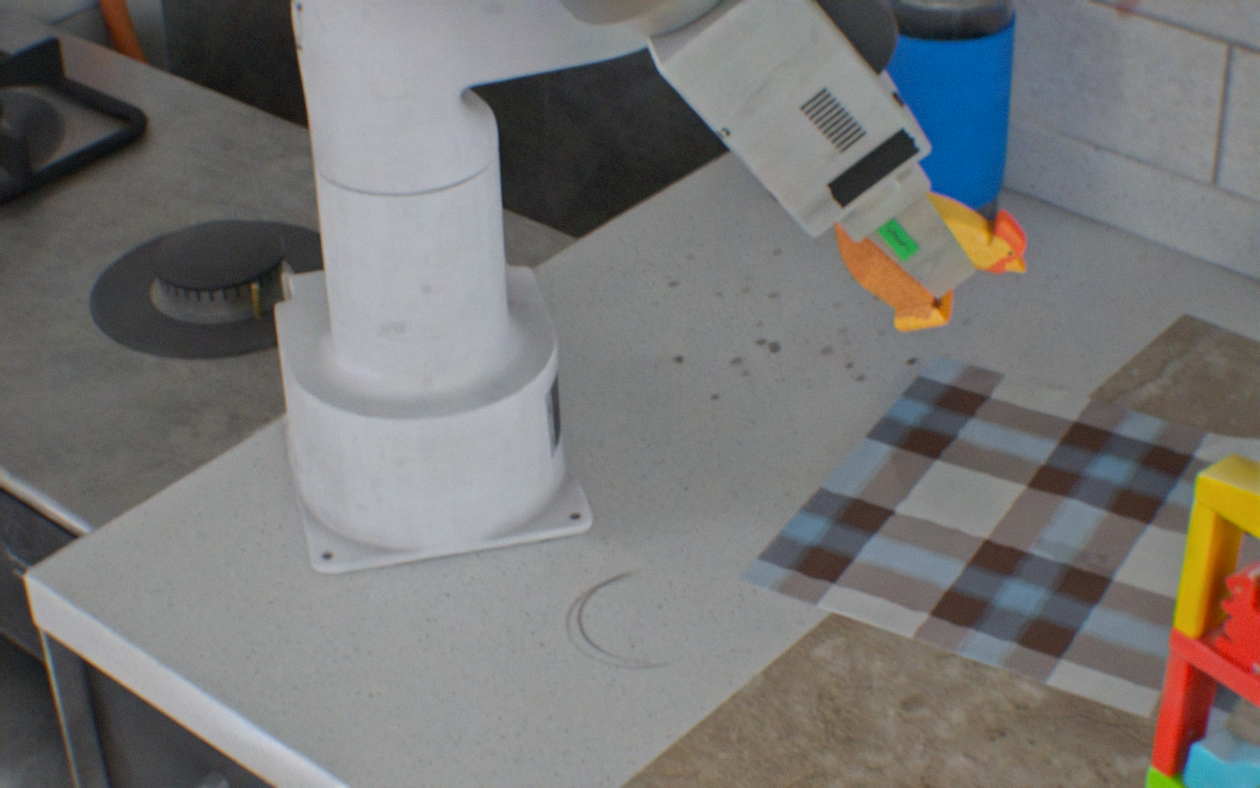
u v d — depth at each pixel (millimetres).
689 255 1242
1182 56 1181
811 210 744
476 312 991
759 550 1022
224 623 988
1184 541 1011
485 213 973
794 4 699
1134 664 945
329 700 944
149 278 1305
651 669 956
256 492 1069
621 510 1050
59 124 1476
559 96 1518
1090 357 1147
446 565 1019
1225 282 1206
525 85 1536
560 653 966
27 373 1226
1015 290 1203
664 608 989
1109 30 1205
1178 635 783
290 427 1087
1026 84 1260
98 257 1330
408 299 973
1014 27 1200
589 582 1006
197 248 1282
